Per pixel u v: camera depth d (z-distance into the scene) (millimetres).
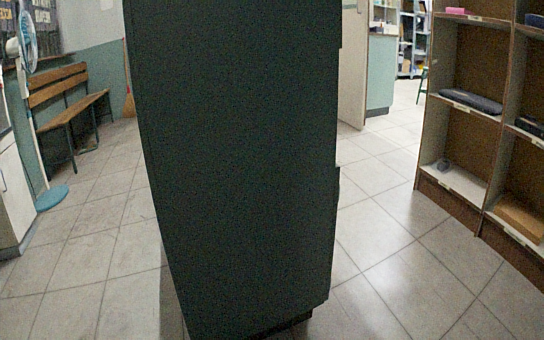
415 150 1981
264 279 685
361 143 2162
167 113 465
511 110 851
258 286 686
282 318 770
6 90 1354
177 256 567
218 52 465
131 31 395
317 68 547
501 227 892
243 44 476
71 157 2000
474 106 1003
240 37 470
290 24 495
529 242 746
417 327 763
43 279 992
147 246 1239
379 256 1081
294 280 730
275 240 655
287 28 496
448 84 1324
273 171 588
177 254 566
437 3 1106
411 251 1073
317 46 531
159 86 444
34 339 712
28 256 1117
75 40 2859
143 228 1365
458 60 1273
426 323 765
